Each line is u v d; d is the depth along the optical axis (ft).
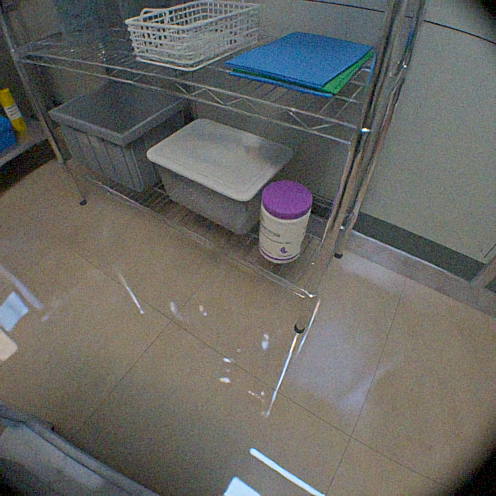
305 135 2.930
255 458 2.206
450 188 2.415
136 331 2.948
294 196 2.233
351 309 3.058
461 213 2.488
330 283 3.276
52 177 4.723
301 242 2.458
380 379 2.576
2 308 3.114
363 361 2.695
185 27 1.601
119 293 3.246
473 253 2.644
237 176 2.500
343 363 2.692
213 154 2.728
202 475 2.129
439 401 2.404
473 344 2.726
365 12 1.957
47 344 2.847
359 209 2.927
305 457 2.196
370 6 1.912
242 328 2.951
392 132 2.422
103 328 2.970
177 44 1.705
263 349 2.806
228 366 2.707
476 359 2.622
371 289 3.210
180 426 2.373
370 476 2.070
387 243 3.188
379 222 3.078
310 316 3.020
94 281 3.355
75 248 3.691
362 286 3.239
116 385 2.596
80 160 3.582
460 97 1.949
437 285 3.104
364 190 2.735
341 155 2.845
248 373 2.661
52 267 3.495
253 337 2.887
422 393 2.464
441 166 2.349
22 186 4.598
